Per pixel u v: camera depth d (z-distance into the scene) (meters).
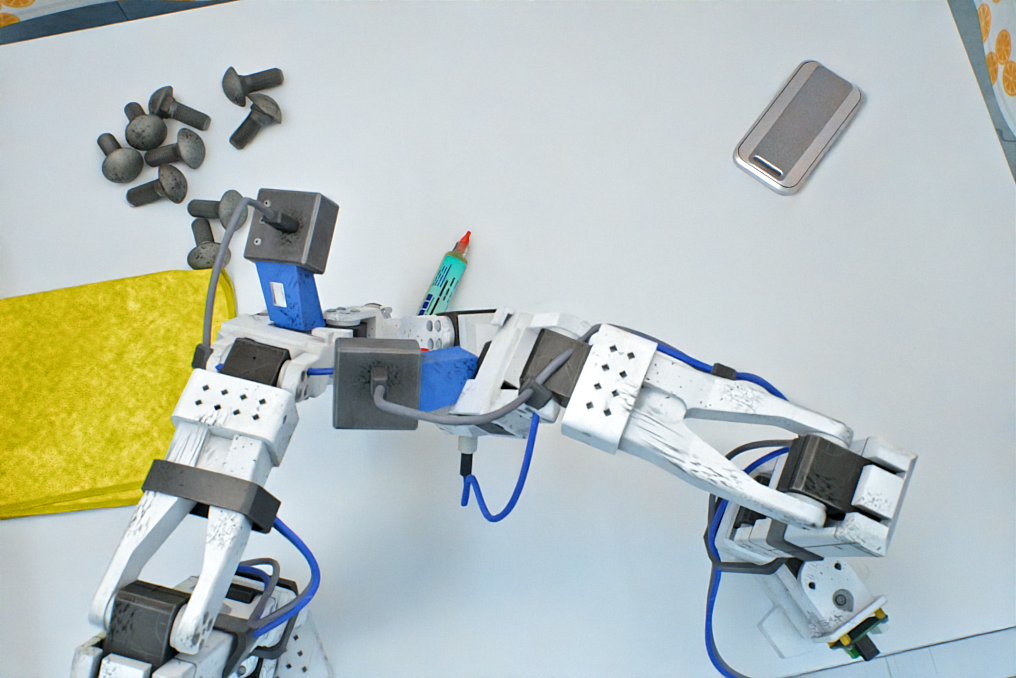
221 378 0.543
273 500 0.534
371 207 0.819
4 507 0.746
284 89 0.849
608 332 0.514
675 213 0.815
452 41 0.859
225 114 0.843
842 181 0.820
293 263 0.590
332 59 0.856
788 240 0.807
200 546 0.748
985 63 1.704
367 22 0.865
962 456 0.759
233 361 0.554
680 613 0.731
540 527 0.749
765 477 0.617
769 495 0.500
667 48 0.855
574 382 0.512
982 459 0.758
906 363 0.779
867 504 0.494
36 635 0.732
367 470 0.762
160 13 1.138
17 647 0.730
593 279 0.800
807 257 0.803
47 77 0.855
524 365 0.544
